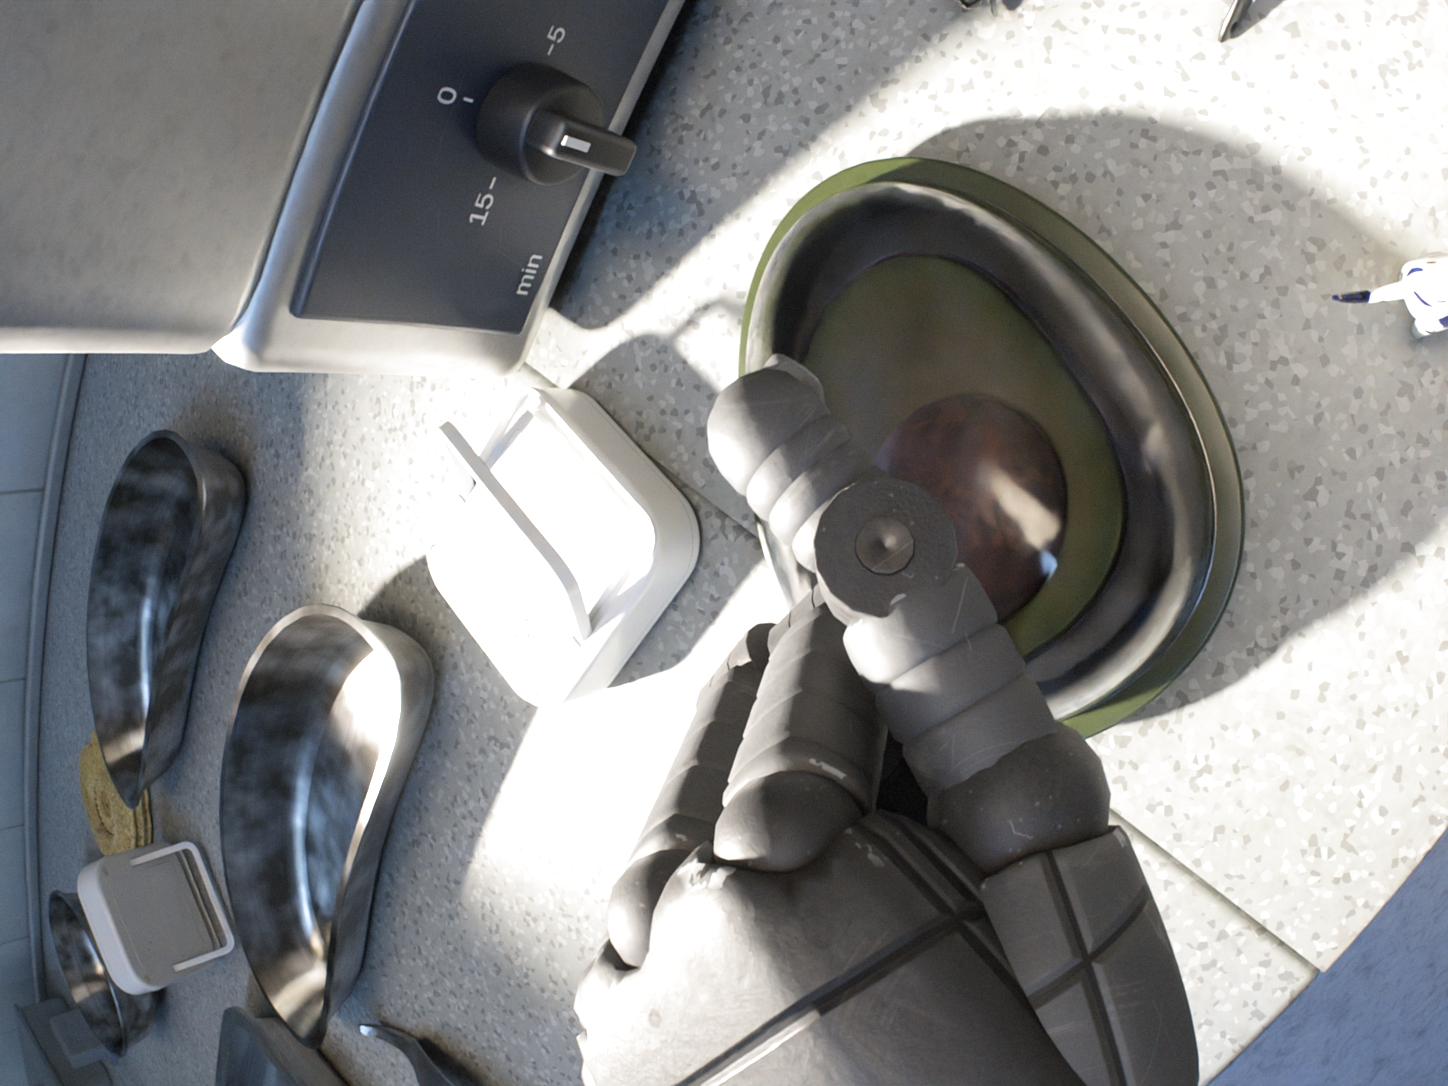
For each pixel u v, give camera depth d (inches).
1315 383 7.46
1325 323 7.35
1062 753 3.69
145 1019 19.36
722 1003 3.45
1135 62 7.92
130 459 15.26
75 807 22.14
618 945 3.93
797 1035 3.24
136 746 17.74
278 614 15.17
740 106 10.06
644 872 3.96
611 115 9.56
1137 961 3.32
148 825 18.94
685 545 10.41
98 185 5.90
